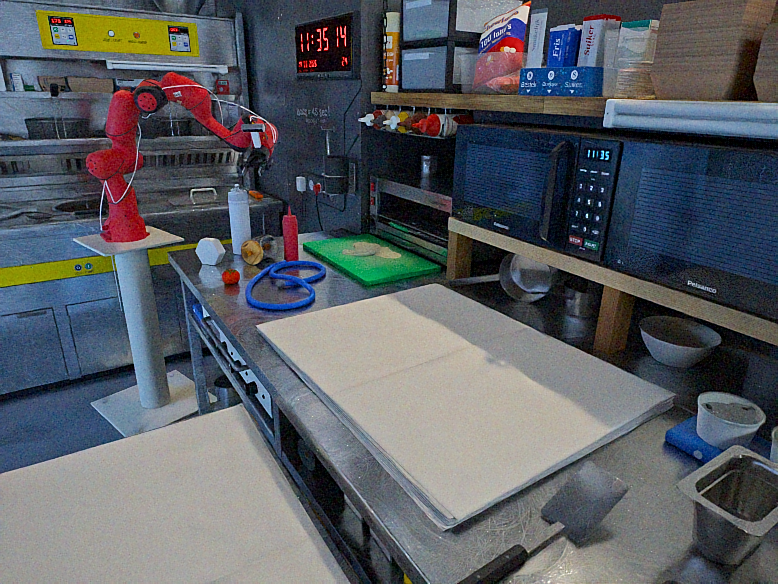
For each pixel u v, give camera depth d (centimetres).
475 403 103.1
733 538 67.0
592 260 122.0
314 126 247.7
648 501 81.3
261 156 214.8
